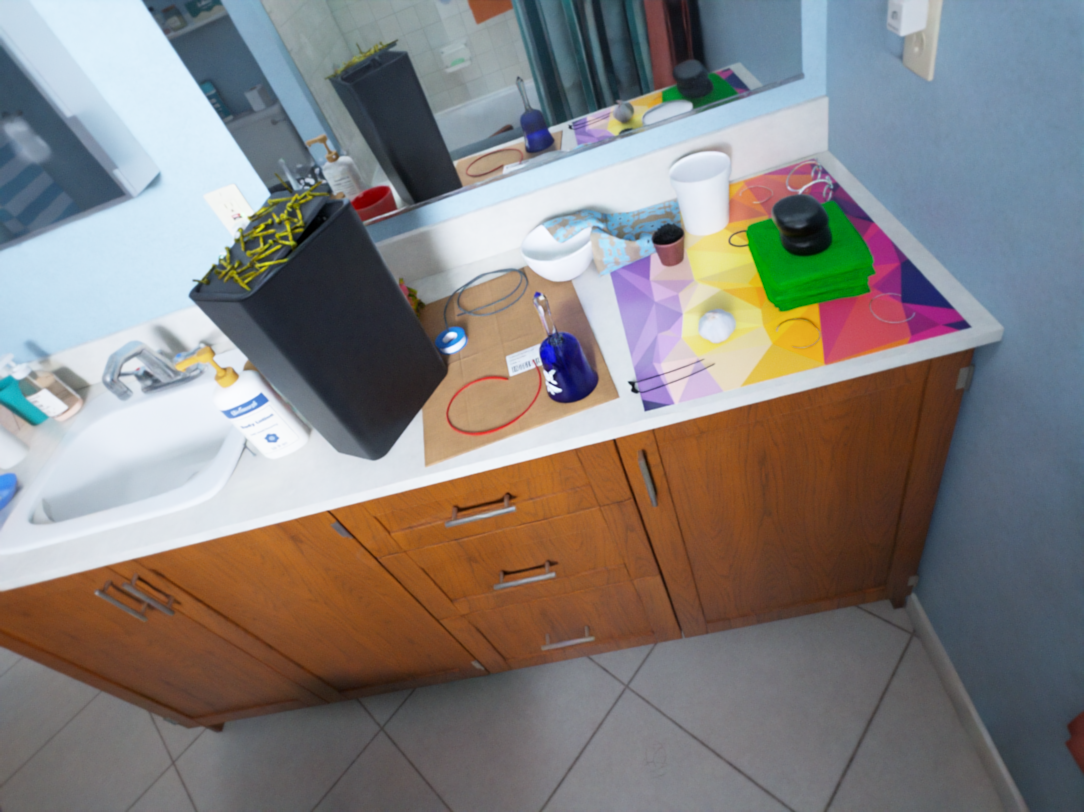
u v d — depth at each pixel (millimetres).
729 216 1062
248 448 1006
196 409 1263
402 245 1198
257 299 694
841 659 1307
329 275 768
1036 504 754
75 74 947
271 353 764
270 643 1262
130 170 1013
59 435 1288
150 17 920
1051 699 835
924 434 888
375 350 855
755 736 1260
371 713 1558
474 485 914
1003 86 616
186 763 1622
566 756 1346
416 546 1021
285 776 1513
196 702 1466
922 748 1158
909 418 871
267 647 1259
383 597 1136
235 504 947
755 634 1399
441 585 1130
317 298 759
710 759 1257
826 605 1265
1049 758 881
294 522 955
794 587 1214
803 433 882
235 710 1504
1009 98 612
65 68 931
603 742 1343
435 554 1042
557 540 1044
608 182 1130
